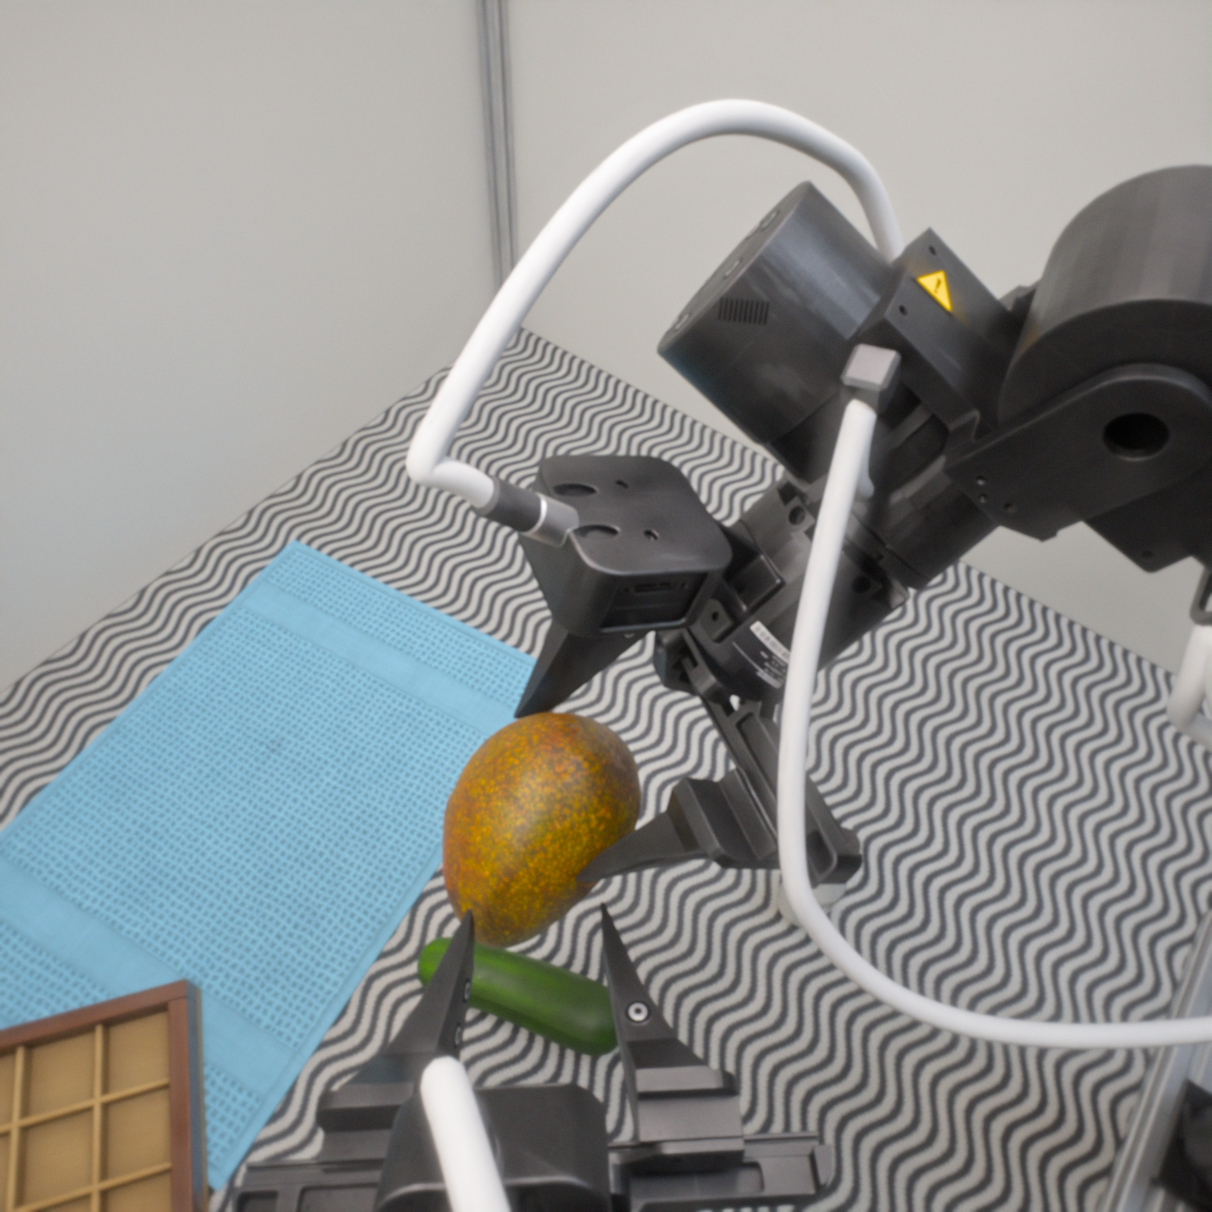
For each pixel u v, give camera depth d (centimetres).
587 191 19.9
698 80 73.1
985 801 73.9
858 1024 63.7
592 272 94.2
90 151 59.6
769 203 76.3
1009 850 71.6
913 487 25.7
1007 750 76.8
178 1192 53.7
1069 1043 29.2
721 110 21.2
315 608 82.3
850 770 75.1
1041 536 23.3
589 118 82.0
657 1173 26.6
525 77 83.4
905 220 70.0
